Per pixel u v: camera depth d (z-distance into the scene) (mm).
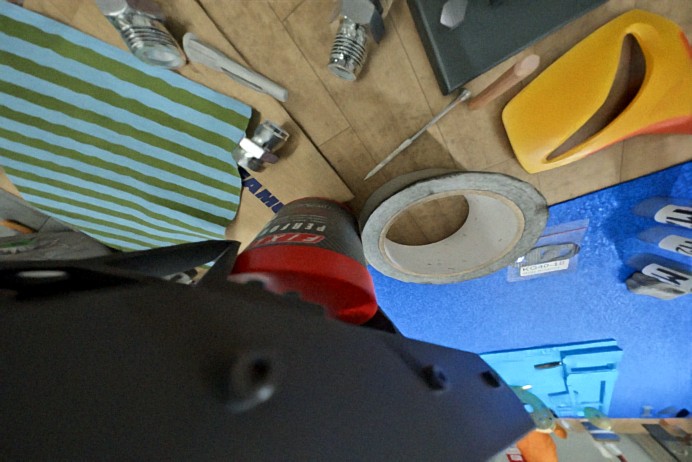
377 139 116
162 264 56
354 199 143
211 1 84
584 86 84
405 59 92
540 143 102
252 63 97
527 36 80
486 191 87
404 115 107
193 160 126
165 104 106
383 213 98
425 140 114
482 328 252
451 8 74
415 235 161
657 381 335
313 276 60
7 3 87
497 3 73
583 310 212
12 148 128
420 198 92
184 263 65
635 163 115
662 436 528
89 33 90
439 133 112
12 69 101
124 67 97
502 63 91
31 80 103
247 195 142
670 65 78
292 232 82
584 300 201
